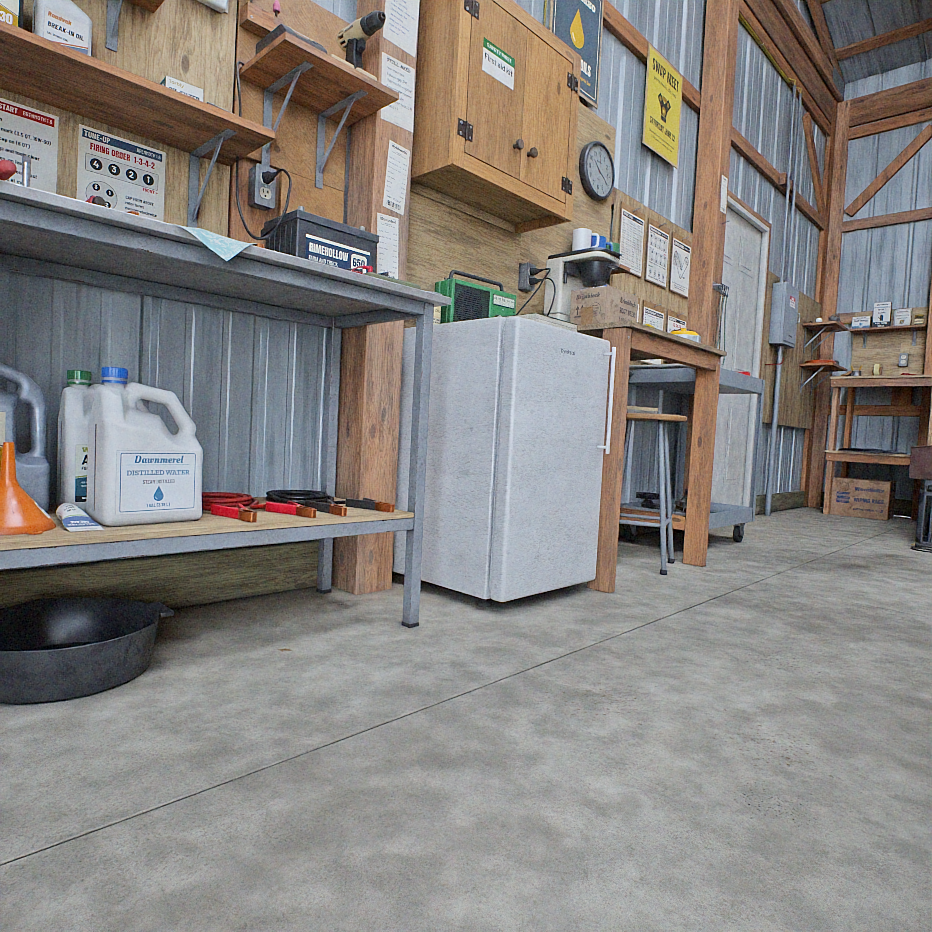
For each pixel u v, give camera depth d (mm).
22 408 1399
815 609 1996
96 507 1170
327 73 1600
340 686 1221
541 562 1854
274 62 1560
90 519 1156
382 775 914
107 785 848
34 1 1266
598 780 931
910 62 5116
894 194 5183
